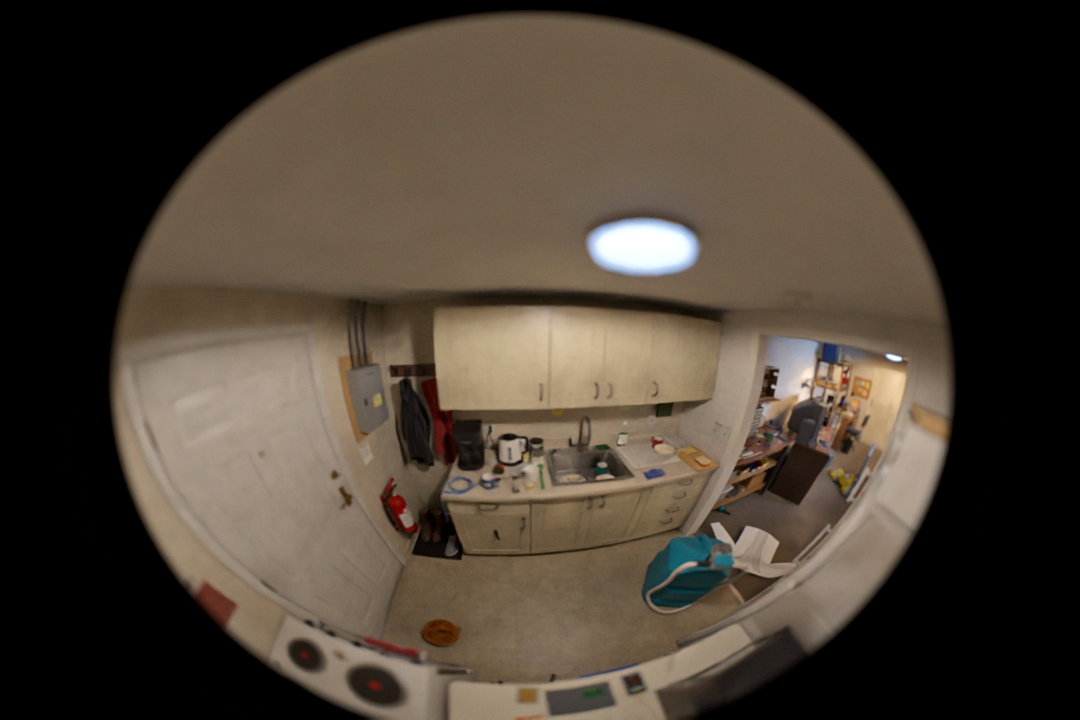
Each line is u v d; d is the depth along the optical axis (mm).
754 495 1687
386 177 171
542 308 1204
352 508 902
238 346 367
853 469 1104
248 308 384
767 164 71
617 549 1457
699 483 1357
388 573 952
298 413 678
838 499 878
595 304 1530
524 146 152
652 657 365
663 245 323
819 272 246
